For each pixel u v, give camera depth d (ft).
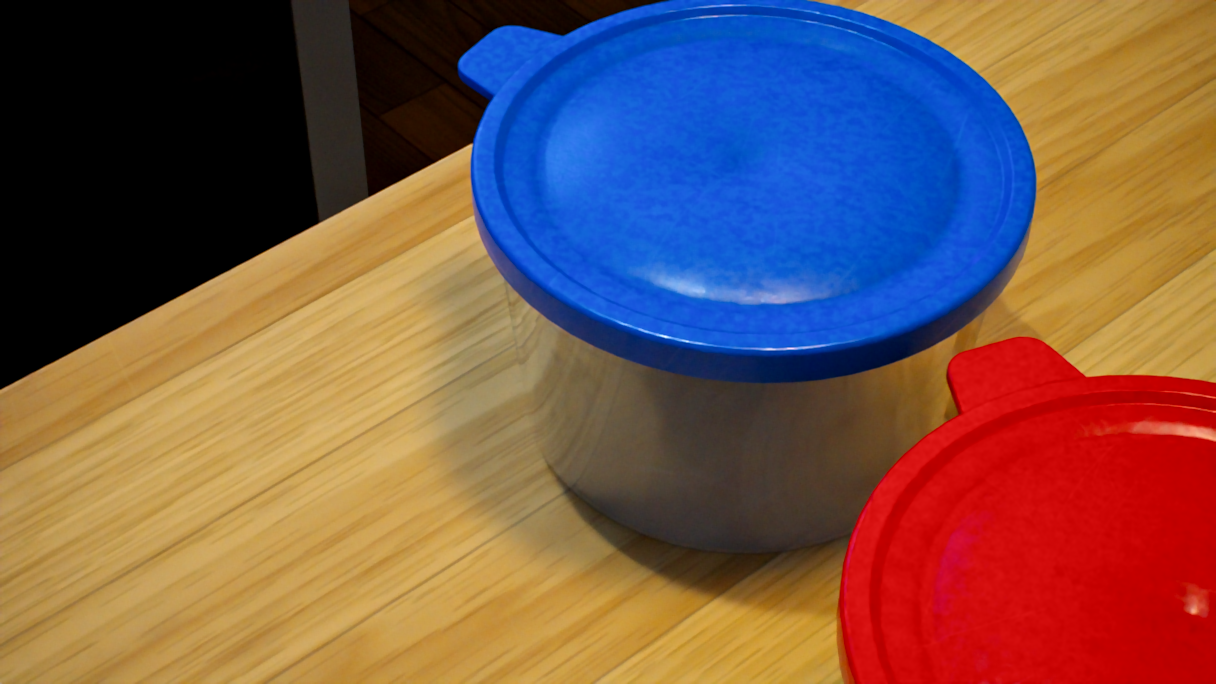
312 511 1.557
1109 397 1.303
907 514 1.239
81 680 1.447
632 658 1.461
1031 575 1.206
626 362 1.669
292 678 1.449
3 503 1.562
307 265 1.750
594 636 1.475
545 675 1.451
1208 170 1.841
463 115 6.403
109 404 1.635
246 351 1.677
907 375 1.660
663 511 1.558
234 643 1.470
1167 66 1.948
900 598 1.194
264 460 1.593
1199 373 1.662
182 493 1.569
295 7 4.770
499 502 1.564
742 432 1.615
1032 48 1.967
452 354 1.675
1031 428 1.289
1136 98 1.914
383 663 1.458
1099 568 1.210
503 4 6.816
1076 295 1.726
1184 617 1.187
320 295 1.724
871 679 1.146
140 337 1.688
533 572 1.516
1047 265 1.752
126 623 1.482
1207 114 1.897
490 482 1.578
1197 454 1.274
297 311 1.710
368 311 1.710
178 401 1.637
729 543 1.536
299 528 1.545
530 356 1.674
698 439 1.610
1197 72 1.942
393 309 1.712
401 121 6.382
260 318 1.704
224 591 1.503
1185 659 1.164
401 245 1.768
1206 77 1.936
